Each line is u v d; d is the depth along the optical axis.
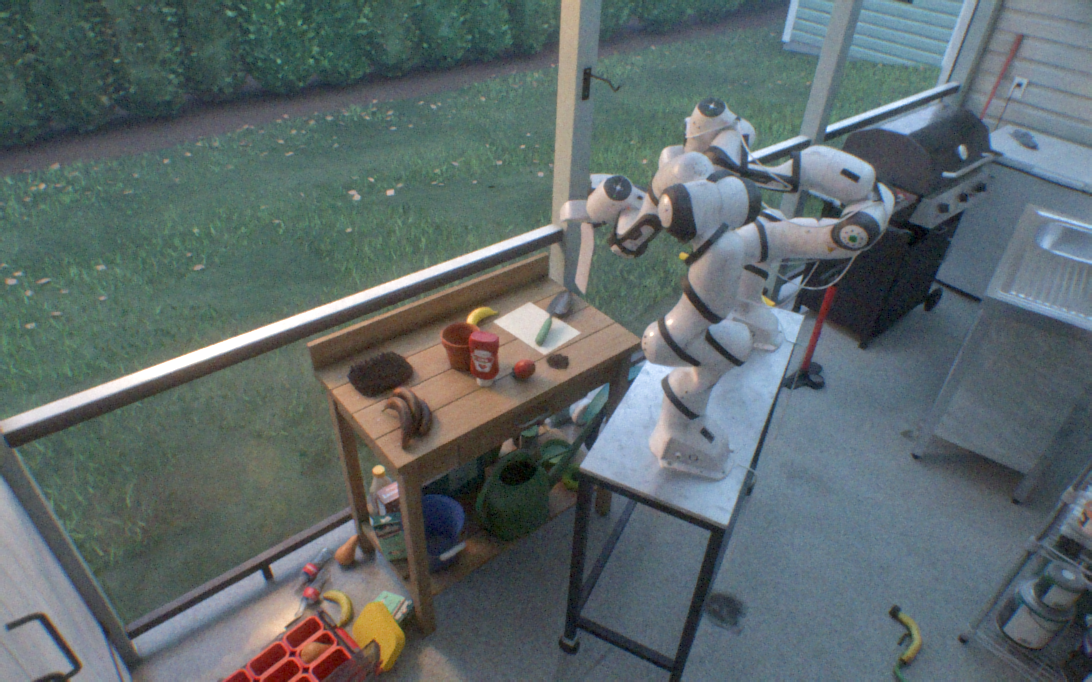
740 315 2.142
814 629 2.392
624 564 2.562
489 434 1.982
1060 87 3.919
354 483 2.317
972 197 3.400
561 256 2.598
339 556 2.468
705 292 1.448
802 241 1.902
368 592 2.422
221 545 2.548
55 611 1.496
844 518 2.781
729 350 1.565
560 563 2.552
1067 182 3.491
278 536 2.591
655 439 1.779
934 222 3.198
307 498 2.736
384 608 2.254
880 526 2.759
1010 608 2.282
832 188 1.737
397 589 2.436
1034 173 3.586
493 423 1.926
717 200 1.398
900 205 3.076
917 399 3.383
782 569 2.578
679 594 2.474
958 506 2.859
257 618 2.326
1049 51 3.897
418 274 2.232
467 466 2.455
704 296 1.455
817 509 2.811
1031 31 3.926
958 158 3.230
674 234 1.430
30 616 1.092
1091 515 2.040
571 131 2.295
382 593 2.377
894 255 3.352
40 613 1.103
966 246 4.016
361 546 2.525
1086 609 2.335
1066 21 3.798
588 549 2.606
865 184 1.705
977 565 2.634
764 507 2.806
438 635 2.310
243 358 1.922
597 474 1.726
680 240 1.456
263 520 2.644
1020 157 3.657
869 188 1.720
